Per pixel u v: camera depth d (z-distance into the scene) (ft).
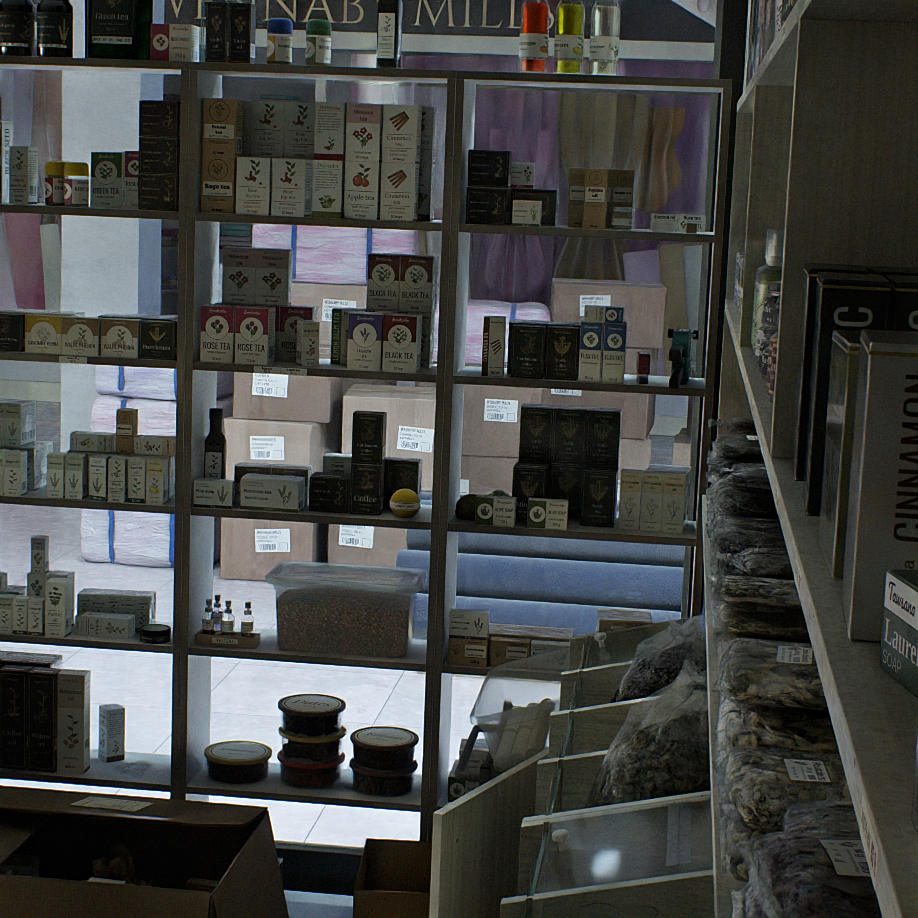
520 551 21.864
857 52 4.517
